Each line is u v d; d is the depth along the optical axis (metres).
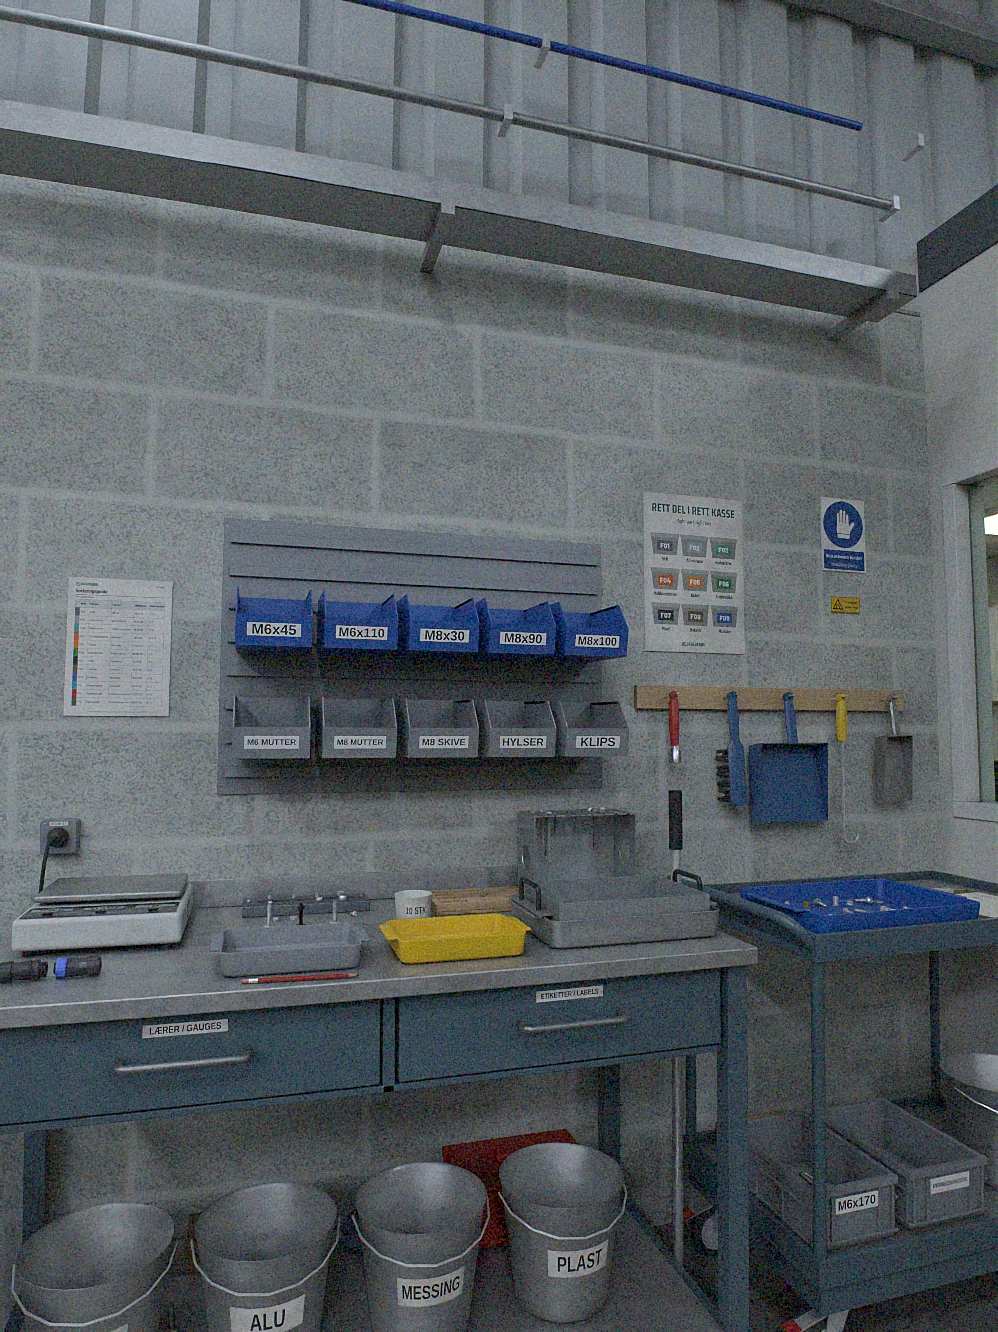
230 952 1.397
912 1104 2.175
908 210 2.648
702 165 2.233
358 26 2.151
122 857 1.756
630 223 1.940
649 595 2.151
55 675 1.742
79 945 1.383
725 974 1.467
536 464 2.089
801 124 2.597
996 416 2.223
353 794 1.904
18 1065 1.149
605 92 2.352
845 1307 1.517
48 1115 1.155
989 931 1.653
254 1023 1.243
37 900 1.457
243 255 1.912
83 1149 1.696
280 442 1.909
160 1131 1.740
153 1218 1.421
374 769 1.909
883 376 2.426
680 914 1.508
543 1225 1.449
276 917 1.660
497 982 1.320
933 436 2.435
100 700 1.760
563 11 2.331
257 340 1.909
